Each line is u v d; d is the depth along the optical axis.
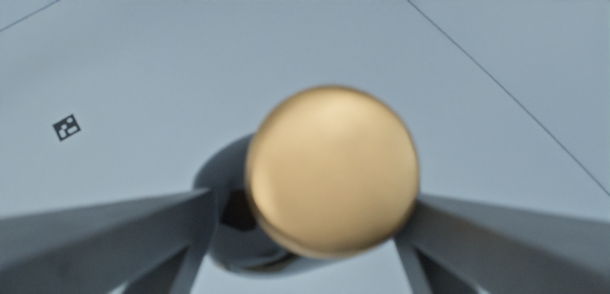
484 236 0.063
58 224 0.059
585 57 0.520
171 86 0.621
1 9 0.623
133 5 0.684
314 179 0.081
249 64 0.646
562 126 0.605
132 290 0.084
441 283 0.086
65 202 0.534
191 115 0.602
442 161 0.598
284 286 0.511
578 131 0.586
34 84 0.607
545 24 0.544
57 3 0.678
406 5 0.723
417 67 0.666
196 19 0.678
